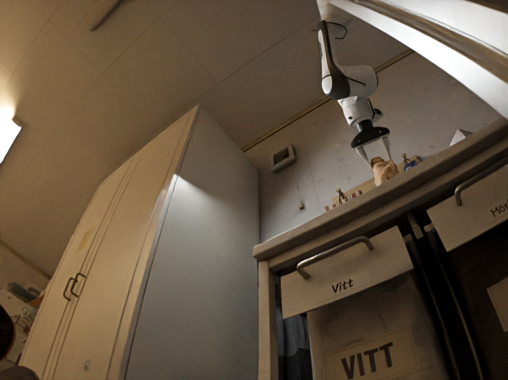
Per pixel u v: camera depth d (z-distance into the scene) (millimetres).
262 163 2061
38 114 2153
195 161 1394
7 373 485
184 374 768
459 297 534
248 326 1131
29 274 3439
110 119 2209
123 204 1398
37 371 884
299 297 527
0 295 2505
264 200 1774
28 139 2303
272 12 1725
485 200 402
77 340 839
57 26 1714
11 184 2639
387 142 895
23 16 1625
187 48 1880
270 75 1999
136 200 1306
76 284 1153
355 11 225
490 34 71
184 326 870
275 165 1853
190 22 1768
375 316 473
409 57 1778
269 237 1540
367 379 406
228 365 930
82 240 1496
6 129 2160
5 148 2283
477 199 413
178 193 1175
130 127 2257
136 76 1997
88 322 869
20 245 3294
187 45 1867
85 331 844
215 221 1302
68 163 2473
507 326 312
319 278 528
